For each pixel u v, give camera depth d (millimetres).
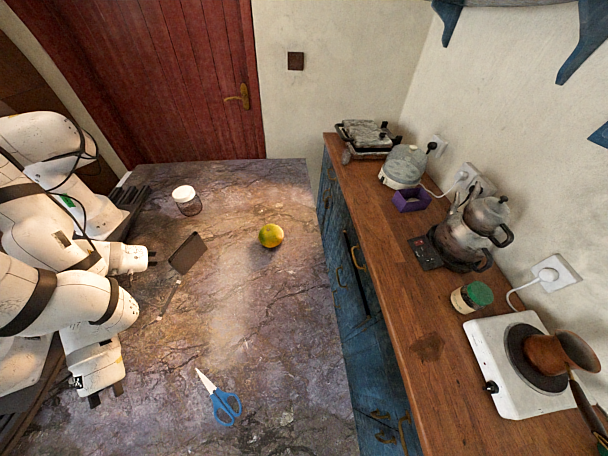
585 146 393
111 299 289
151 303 491
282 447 332
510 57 532
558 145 447
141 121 1180
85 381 273
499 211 472
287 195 787
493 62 589
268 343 451
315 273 575
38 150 291
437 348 467
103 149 1133
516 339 416
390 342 538
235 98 1105
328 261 1337
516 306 540
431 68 884
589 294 397
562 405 338
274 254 610
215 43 934
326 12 780
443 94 836
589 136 375
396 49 909
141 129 1221
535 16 453
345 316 994
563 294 450
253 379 403
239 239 639
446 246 593
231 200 754
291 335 465
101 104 998
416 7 775
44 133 287
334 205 1106
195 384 389
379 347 610
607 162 362
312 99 1075
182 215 694
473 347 450
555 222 468
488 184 644
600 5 311
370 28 836
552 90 443
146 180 813
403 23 823
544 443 339
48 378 354
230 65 1021
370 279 668
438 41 812
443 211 801
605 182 367
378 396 629
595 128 374
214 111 1202
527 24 472
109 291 295
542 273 462
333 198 1120
